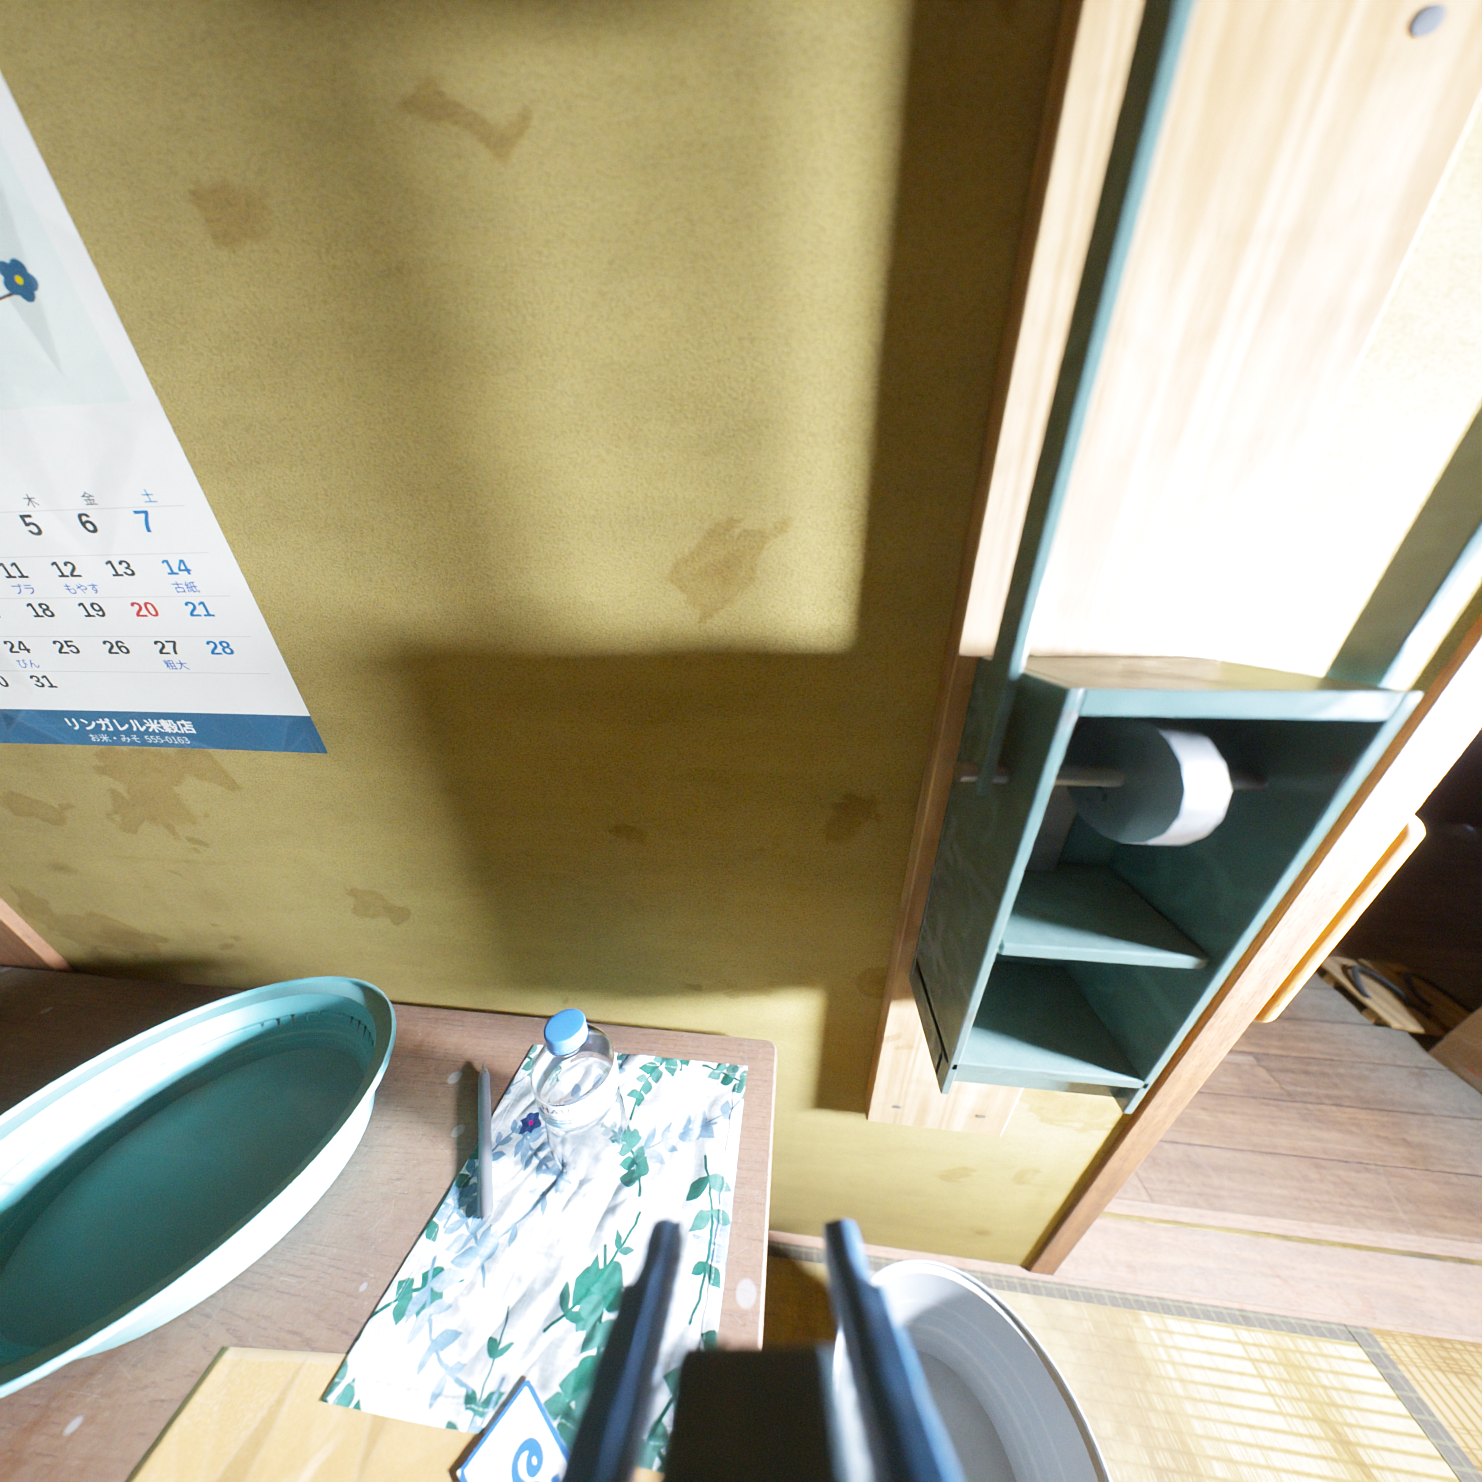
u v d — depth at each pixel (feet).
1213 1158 2.719
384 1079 1.460
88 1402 0.878
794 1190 2.185
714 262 0.732
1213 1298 2.180
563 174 0.705
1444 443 0.735
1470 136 0.597
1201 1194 2.558
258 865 1.530
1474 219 0.628
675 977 1.558
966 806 0.928
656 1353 0.382
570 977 1.622
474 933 1.568
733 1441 0.230
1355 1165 2.679
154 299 0.837
